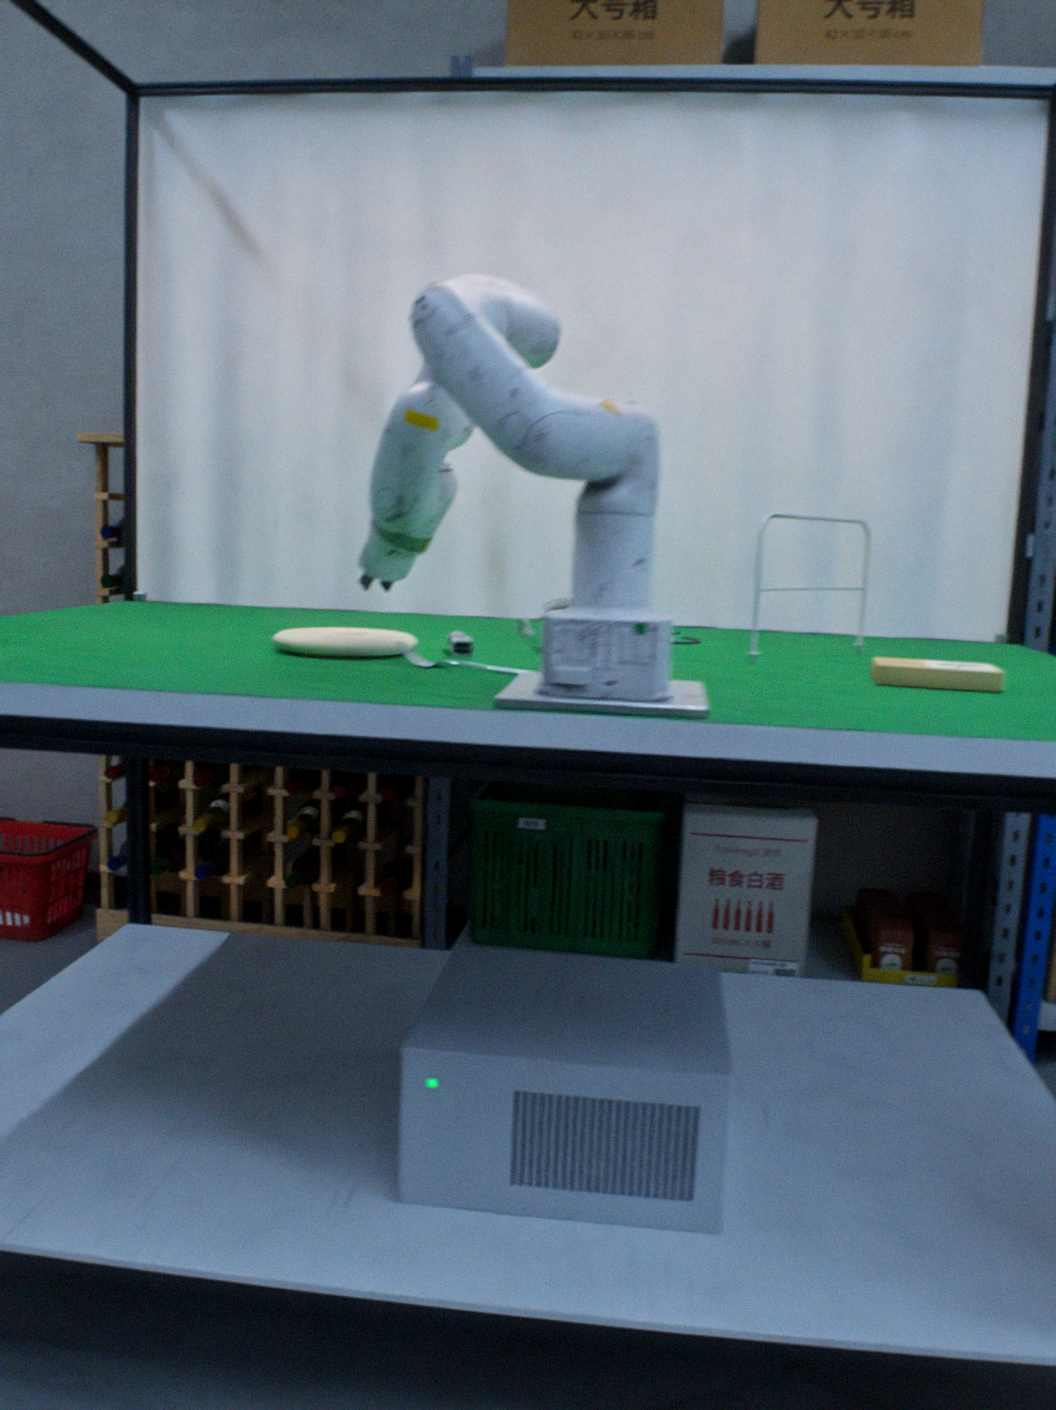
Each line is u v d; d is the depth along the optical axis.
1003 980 2.302
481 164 2.108
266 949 2.225
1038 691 1.393
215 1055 1.771
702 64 2.226
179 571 2.275
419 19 2.684
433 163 2.116
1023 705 1.259
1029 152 1.992
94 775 3.078
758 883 2.383
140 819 2.297
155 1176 1.431
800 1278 1.281
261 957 2.183
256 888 3.029
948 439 2.093
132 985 2.022
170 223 2.178
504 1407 1.373
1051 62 2.505
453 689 1.202
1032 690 1.400
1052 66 2.506
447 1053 1.365
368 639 1.438
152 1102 1.616
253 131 2.134
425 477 1.300
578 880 2.498
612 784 1.086
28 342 2.933
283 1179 1.440
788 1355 1.481
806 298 2.071
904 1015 2.027
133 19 2.777
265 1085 1.684
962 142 2.008
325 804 2.711
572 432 1.048
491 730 1.081
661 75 2.153
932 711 1.184
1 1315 1.485
